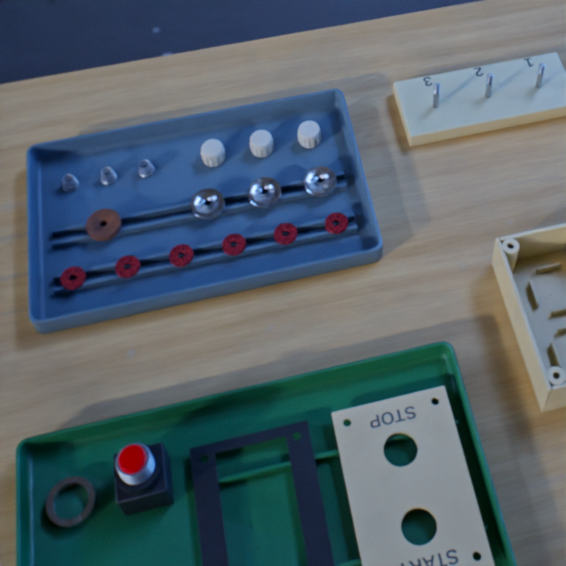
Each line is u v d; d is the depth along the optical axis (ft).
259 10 7.102
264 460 2.271
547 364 2.429
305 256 2.598
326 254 2.603
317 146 2.815
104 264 2.546
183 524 2.182
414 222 2.680
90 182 2.724
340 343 2.461
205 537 2.141
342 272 2.582
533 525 2.206
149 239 2.619
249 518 2.193
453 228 2.671
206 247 2.588
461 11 3.163
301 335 2.472
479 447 2.246
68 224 2.642
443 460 2.245
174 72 2.983
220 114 2.816
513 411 2.364
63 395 2.365
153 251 2.597
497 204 2.721
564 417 2.358
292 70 2.998
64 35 6.916
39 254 2.580
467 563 2.112
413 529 2.186
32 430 2.312
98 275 2.551
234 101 2.920
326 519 2.195
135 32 6.948
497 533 2.180
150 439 2.295
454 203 2.720
